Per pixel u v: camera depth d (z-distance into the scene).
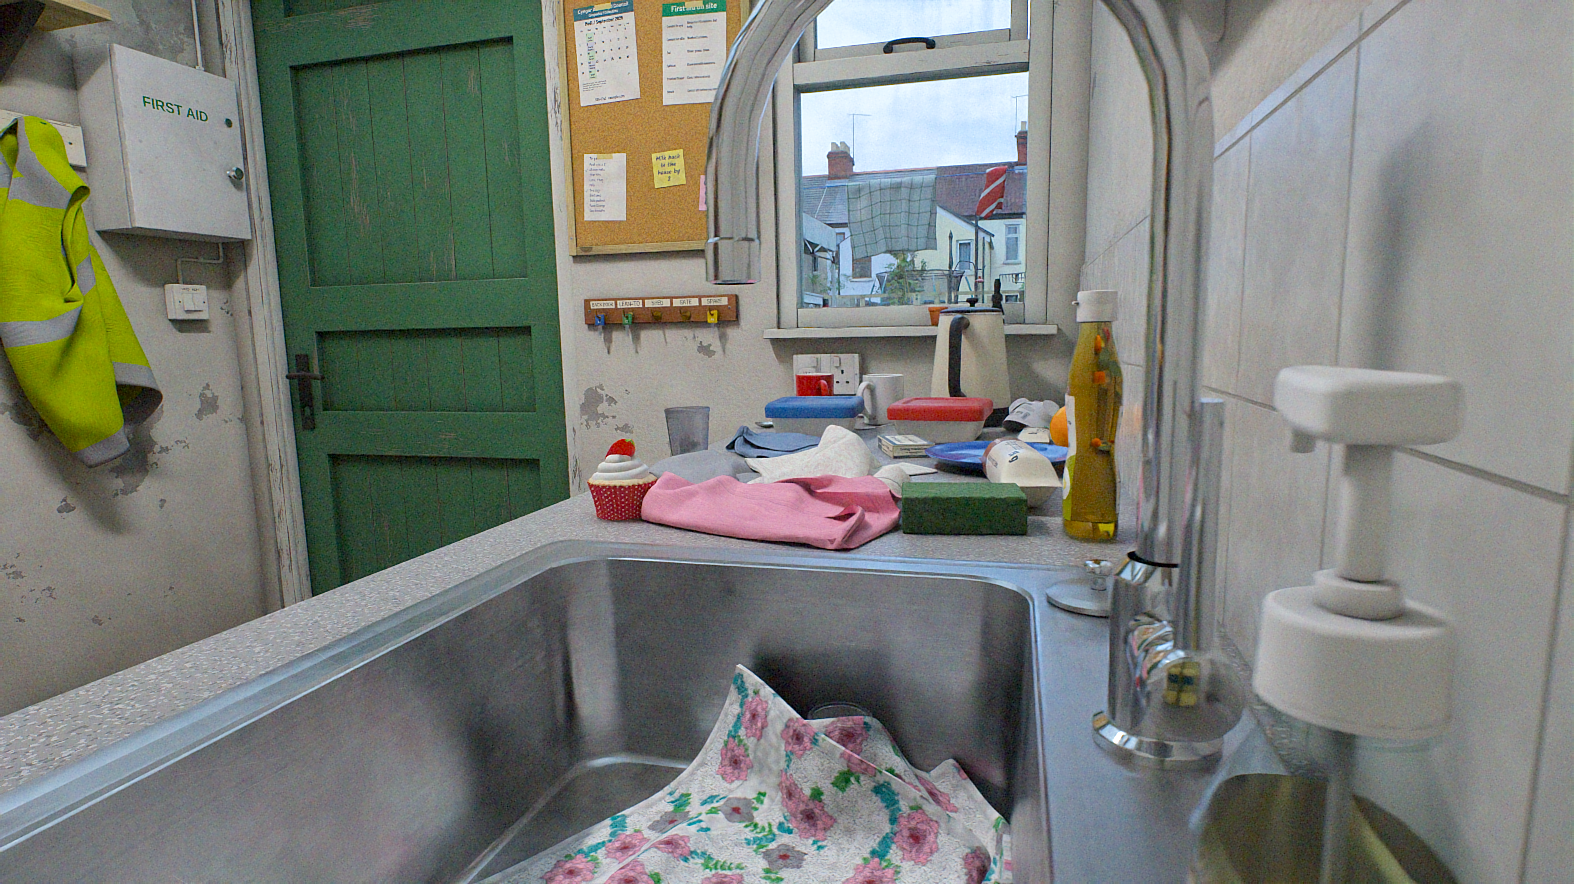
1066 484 0.708
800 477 0.855
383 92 2.093
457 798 0.536
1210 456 0.272
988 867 0.504
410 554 2.280
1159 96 0.315
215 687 0.435
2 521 1.714
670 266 1.872
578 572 0.671
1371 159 0.299
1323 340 0.343
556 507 0.880
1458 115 0.240
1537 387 0.201
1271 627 0.161
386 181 2.129
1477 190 0.229
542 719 0.633
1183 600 0.285
